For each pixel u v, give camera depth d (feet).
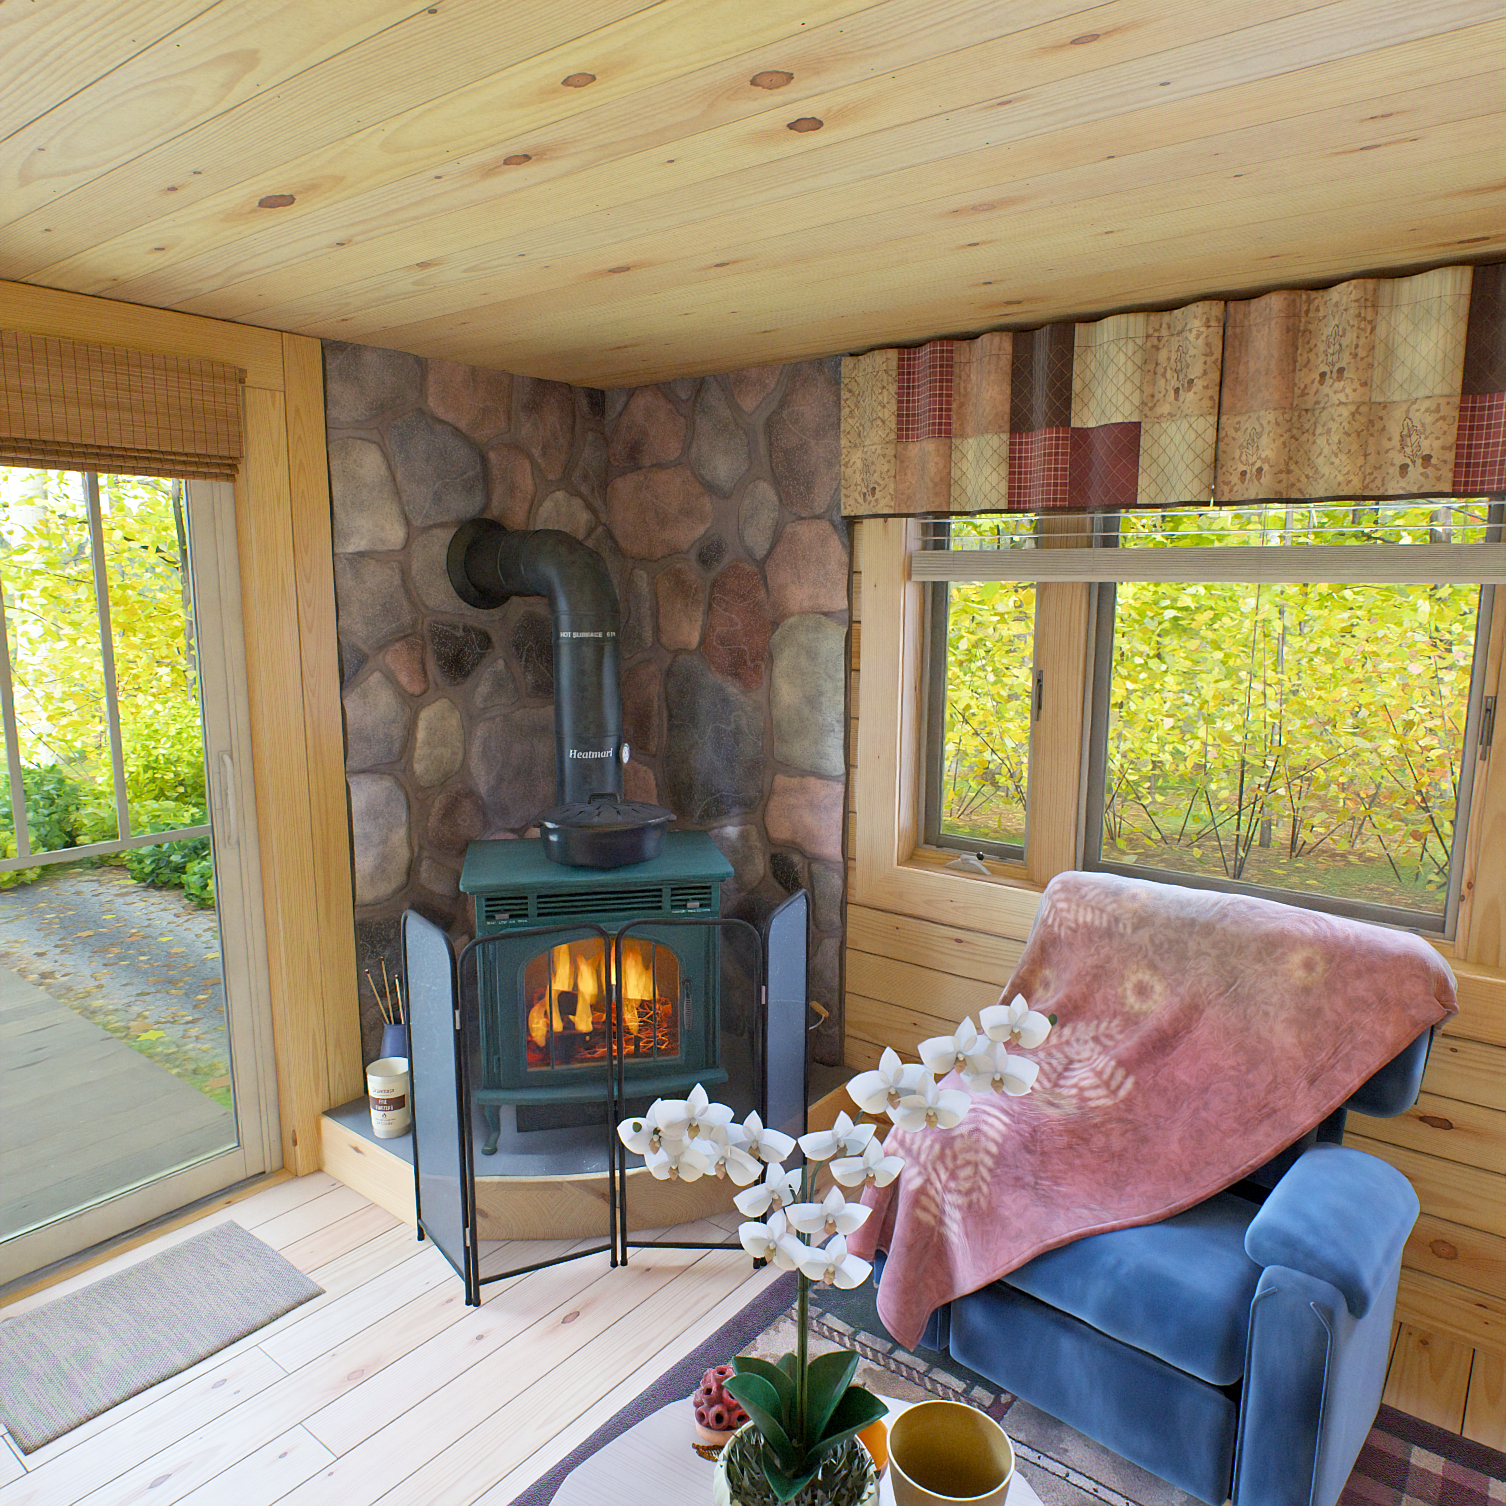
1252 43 3.882
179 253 6.439
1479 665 7.087
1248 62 4.026
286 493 8.615
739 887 10.835
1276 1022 6.669
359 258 6.555
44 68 4.083
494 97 4.359
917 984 9.785
